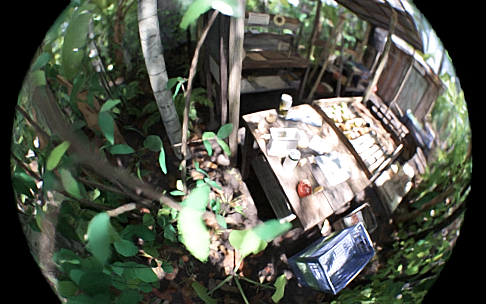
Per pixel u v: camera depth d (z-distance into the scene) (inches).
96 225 7.01
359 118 50.47
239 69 35.20
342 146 39.20
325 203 29.49
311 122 43.16
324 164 34.54
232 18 23.77
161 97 38.87
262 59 71.54
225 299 36.47
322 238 50.01
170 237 25.11
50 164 6.31
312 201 29.79
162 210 29.03
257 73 126.42
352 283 38.45
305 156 36.34
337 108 52.03
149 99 76.45
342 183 32.35
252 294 39.06
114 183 19.56
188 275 38.71
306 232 55.33
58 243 7.79
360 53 106.63
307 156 36.37
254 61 70.30
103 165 4.82
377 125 49.91
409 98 93.09
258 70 127.89
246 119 42.38
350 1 46.76
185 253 42.69
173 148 59.41
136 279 18.48
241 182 67.41
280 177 32.82
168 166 58.37
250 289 40.14
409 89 87.74
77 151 3.26
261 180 55.82
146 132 62.80
